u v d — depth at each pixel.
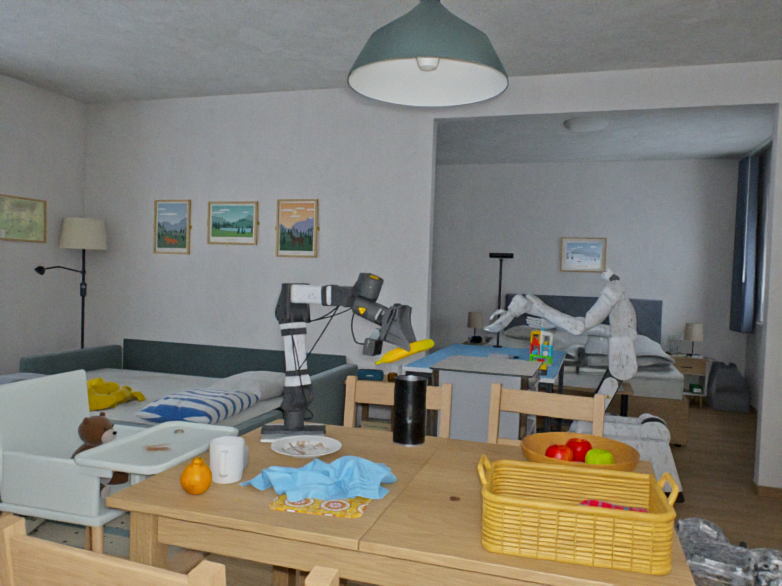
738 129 5.226
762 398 3.672
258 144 4.628
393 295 4.339
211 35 3.503
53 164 4.814
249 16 3.222
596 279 6.871
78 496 1.649
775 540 3.038
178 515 1.296
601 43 3.430
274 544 1.284
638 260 6.735
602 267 6.842
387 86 1.664
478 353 3.954
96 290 5.114
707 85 3.710
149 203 4.935
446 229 7.368
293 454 1.653
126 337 5.035
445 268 7.384
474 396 2.537
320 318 1.903
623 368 3.509
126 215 5.005
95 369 4.704
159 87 4.559
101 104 5.052
